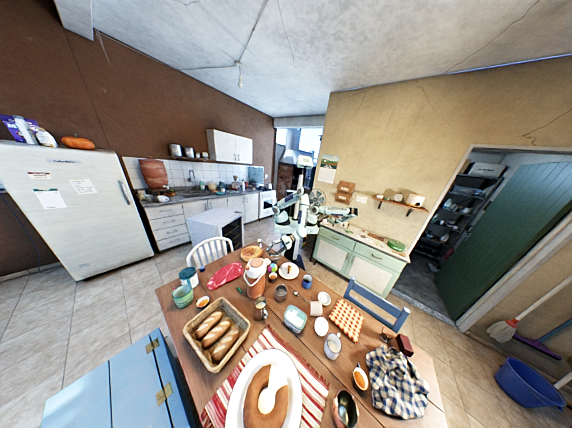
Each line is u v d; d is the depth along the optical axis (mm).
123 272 1666
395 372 627
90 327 1162
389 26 905
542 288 1187
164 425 593
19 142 1150
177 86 1914
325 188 2217
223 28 1117
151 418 604
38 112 1264
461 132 1248
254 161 3363
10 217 1315
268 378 537
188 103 2062
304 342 708
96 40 1368
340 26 955
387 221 1789
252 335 703
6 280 1400
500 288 1367
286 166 3913
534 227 1246
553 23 758
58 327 1133
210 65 1649
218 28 1125
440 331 1568
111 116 1575
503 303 1346
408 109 1419
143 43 1449
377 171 1721
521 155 1998
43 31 1177
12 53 1116
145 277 1648
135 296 1437
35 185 1087
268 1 871
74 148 1263
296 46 1180
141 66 1627
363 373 602
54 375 916
